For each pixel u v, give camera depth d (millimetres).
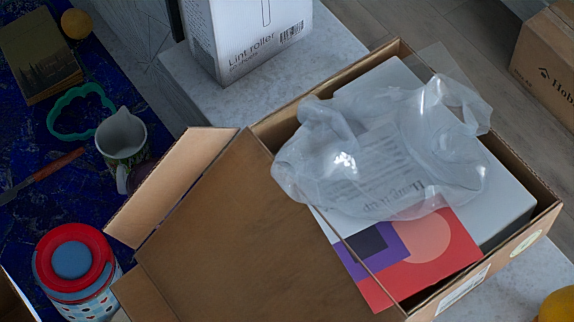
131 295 1040
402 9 2719
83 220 1337
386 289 913
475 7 2721
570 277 1008
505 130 2490
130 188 1230
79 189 1364
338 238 944
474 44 2647
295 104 1037
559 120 2494
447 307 979
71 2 1563
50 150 1401
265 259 987
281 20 1123
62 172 1380
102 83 1466
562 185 2398
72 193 1361
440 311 968
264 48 1143
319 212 959
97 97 1452
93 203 1351
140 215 1032
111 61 1489
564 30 2355
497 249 939
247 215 1005
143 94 1457
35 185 1369
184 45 1187
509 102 2539
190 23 1099
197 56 1156
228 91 1147
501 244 939
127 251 1310
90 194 1359
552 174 2416
